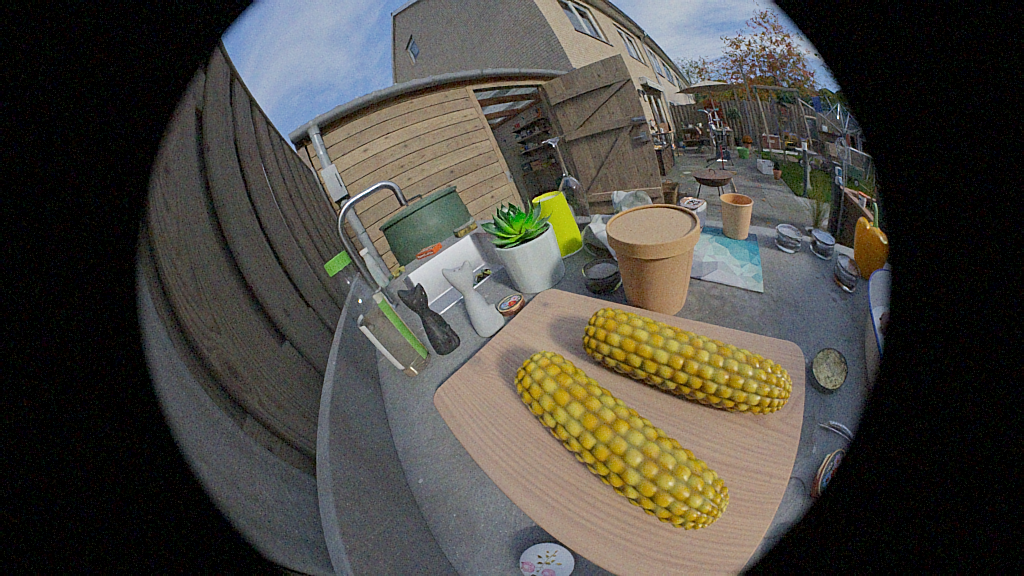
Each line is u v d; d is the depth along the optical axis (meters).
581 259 0.374
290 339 0.212
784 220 1.028
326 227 0.842
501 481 0.114
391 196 1.496
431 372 0.274
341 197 1.150
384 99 1.189
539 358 0.157
